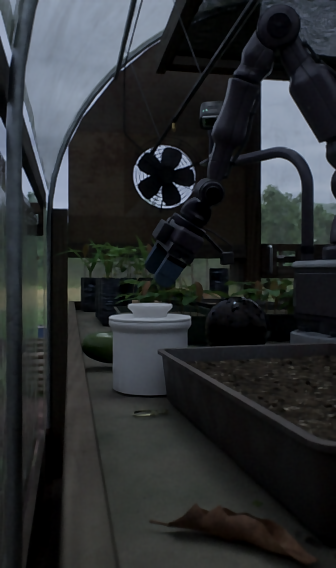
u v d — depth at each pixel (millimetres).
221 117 940
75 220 2502
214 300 1997
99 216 2523
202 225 980
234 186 2642
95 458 333
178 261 964
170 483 395
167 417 563
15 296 905
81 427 401
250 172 2640
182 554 286
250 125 950
